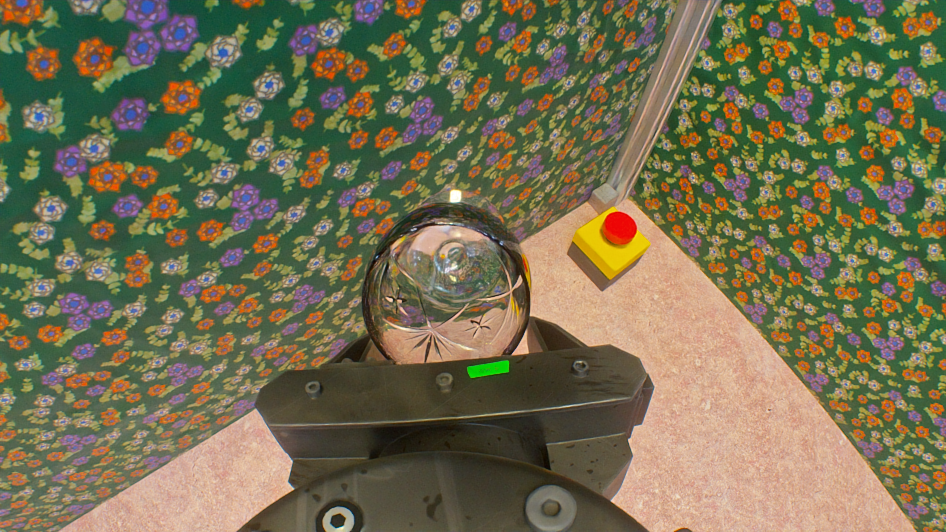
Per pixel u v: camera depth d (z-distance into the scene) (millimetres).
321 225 296
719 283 532
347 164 269
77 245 175
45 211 150
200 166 198
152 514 368
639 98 454
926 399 315
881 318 340
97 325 217
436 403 112
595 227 511
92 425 272
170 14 135
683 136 467
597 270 512
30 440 230
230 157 207
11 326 169
